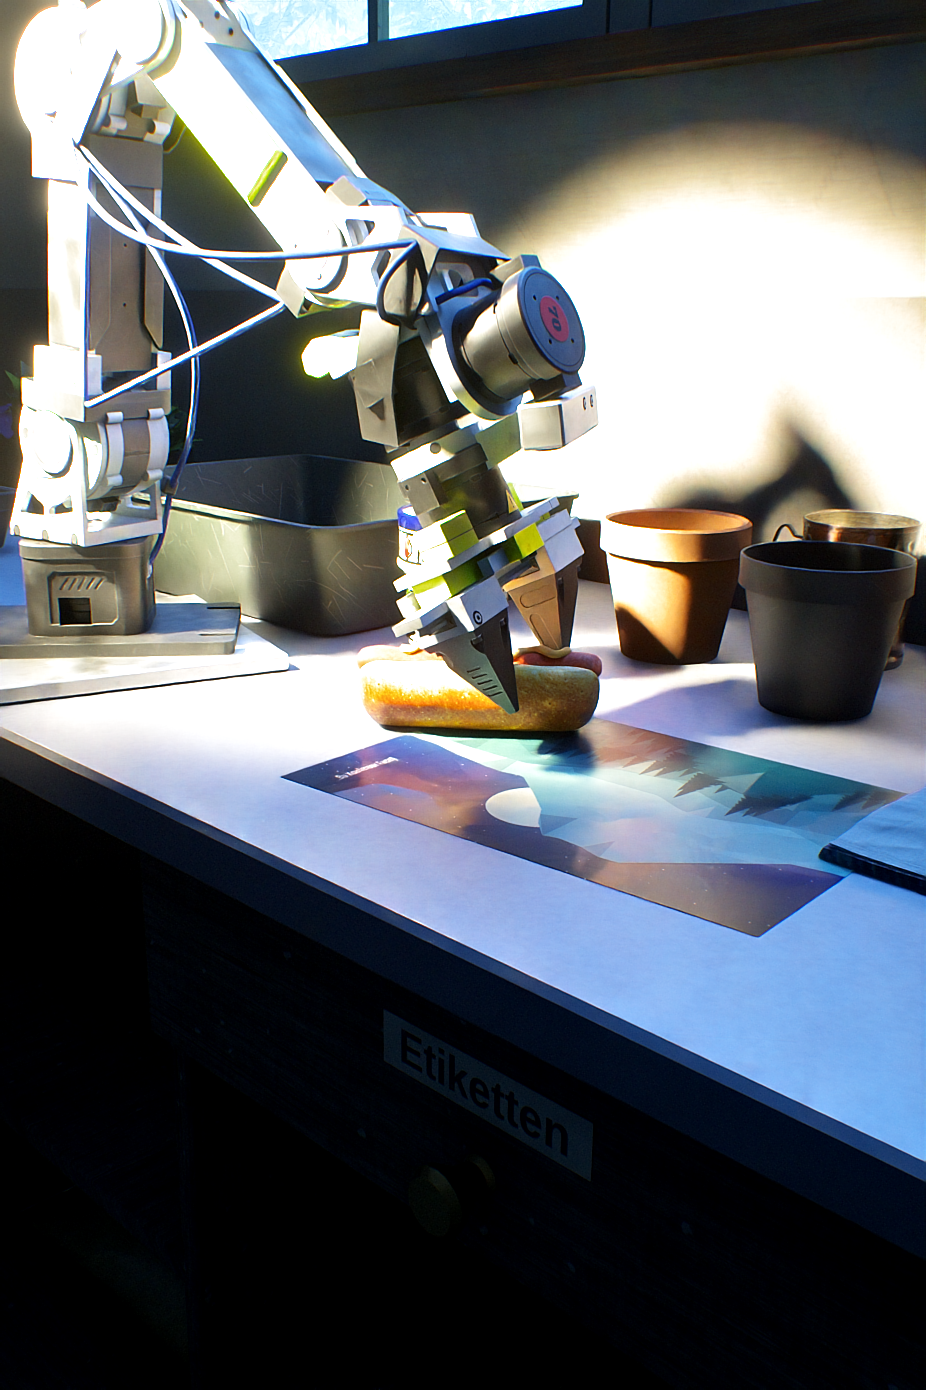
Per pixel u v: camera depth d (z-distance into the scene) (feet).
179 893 2.508
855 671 2.799
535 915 1.938
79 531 3.066
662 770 2.534
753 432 3.723
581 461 4.175
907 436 3.409
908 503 3.442
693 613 3.210
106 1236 4.420
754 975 1.774
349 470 4.693
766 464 3.713
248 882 2.181
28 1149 4.762
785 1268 1.645
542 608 2.796
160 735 2.706
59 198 2.891
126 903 4.160
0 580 4.133
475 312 2.431
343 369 2.580
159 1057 3.868
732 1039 1.620
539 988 1.749
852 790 2.442
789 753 2.641
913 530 3.140
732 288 3.690
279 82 2.730
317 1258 3.166
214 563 3.715
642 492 4.032
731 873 2.084
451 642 2.516
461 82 4.081
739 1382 1.737
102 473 3.033
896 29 3.123
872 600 2.717
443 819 2.286
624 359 3.985
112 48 2.669
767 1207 1.647
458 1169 1.997
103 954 4.298
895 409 3.418
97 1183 3.319
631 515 3.419
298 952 2.266
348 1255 3.241
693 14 4.237
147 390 3.137
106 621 3.166
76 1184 3.386
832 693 2.816
